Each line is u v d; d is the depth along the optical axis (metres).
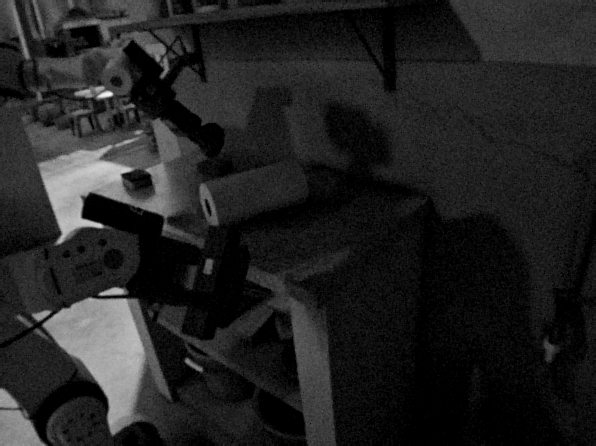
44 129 6.473
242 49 1.200
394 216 0.939
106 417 0.823
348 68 1.013
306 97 1.128
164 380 1.529
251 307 1.357
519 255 0.931
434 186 0.998
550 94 0.764
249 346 1.199
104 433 0.821
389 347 1.058
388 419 1.187
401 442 1.343
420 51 0.887
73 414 0.760
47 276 0.425
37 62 0.873
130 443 1.182
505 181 0.886
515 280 0.961
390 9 0.883
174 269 0.531
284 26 1.078
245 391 1.475
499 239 0.947
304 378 0.913
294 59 1.101
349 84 1.030
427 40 0.868
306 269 0.782
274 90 1.188
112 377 1.718
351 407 0.966
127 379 1.703
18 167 2.651
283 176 0.950
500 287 0.992
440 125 0.927
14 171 2.637
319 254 0.825
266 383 1.076
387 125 1.011
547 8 0.709
